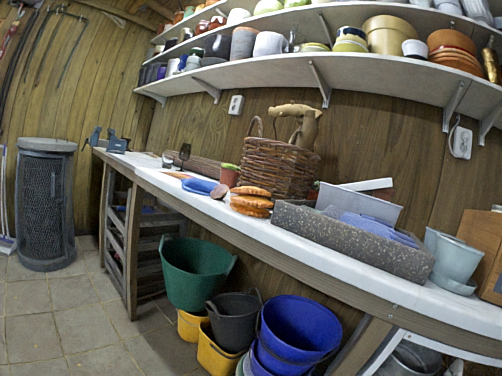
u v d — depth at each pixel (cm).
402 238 35.0
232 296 97.8
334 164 88.9
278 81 97.7
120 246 111.5
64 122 130.5
